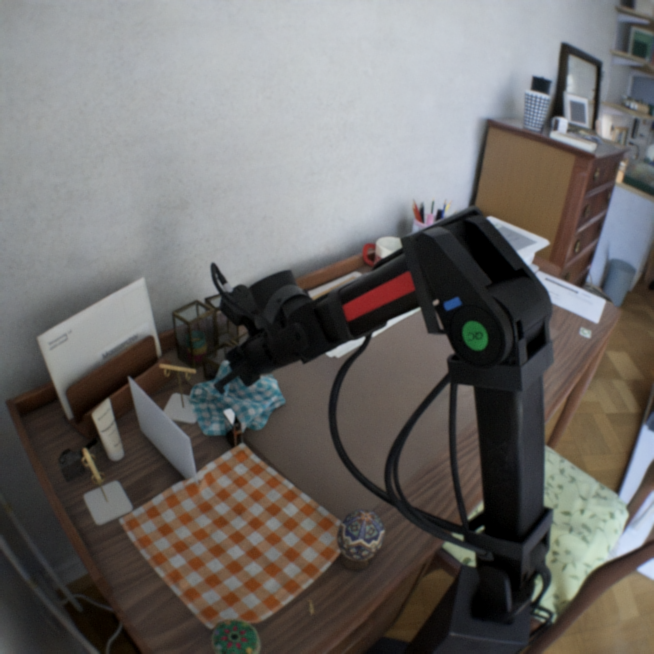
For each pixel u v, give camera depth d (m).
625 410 1.953
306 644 0.478
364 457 0.734
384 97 1.162
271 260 1.156
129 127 0.748
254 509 0.640
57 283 0.782
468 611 0.486
